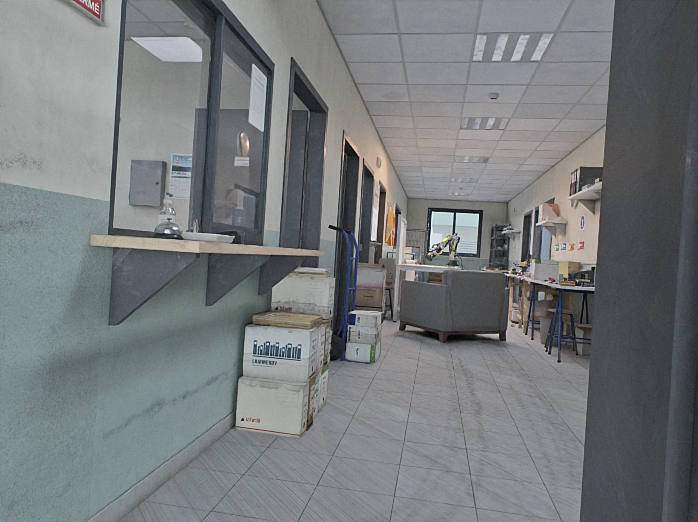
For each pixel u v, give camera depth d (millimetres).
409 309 6245
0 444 1194
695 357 335
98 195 1476
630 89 449
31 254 1246
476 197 14236
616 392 434
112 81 1505
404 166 10108
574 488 2148
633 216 422
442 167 9967
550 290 7052
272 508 1815
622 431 416
